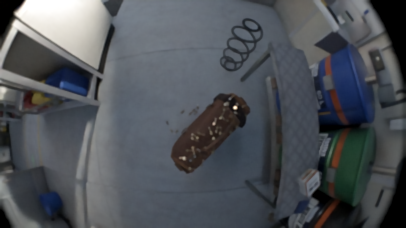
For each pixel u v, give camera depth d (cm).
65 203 75.5
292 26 75.3
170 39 84.7
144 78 82.9
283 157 40.2
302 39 69.8
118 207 77.7
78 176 78.3
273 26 87.1
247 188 79.7
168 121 81.6
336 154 30.2
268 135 81.7
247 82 83.4
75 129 80.4
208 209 78.7
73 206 75.9
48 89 33.3
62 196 76.0
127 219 77.2
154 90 82.5
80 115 81.1
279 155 73.6
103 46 76.2
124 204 78.0
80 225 74.4
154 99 82.2
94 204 77.1
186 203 78.8
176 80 83.0
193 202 78.9
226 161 80.6
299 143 38.6
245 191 79.6
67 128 80.3
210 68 83.7
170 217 78.0
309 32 58.7
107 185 78.6
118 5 87.0
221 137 41.9
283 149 40.5
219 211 78.6
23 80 15.8
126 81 82.7
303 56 40.7
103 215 76.7
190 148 49.6
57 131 79.9
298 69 40.2
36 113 66.8
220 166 80.4
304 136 38.8
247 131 81.7
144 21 85.8
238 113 49.0
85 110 81.4
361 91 16.5
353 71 17.9
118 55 83.9
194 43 84.6
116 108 81.7
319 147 42.1
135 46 84.3
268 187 79.8
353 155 21.1
